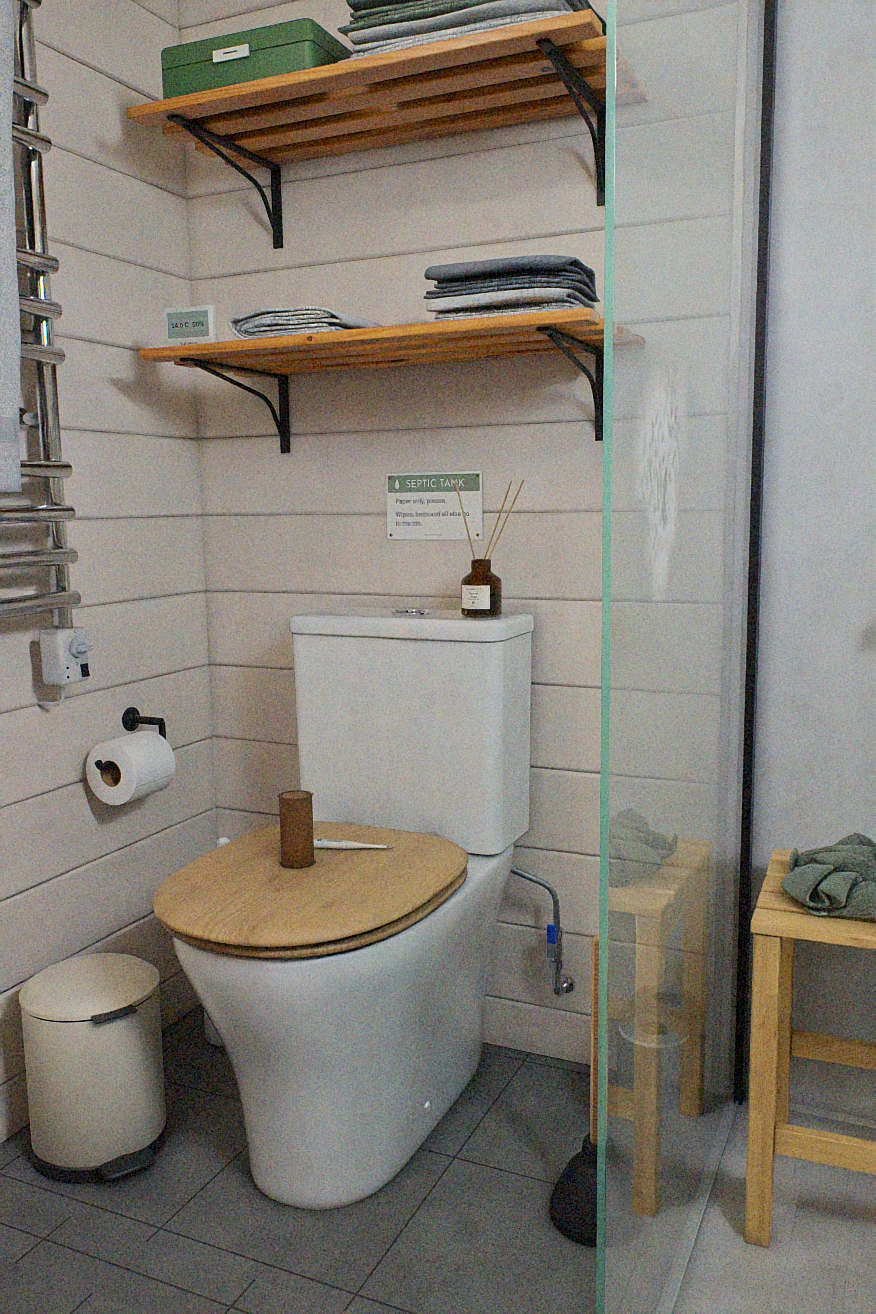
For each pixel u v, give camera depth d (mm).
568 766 1765
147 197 1822
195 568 1991
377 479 1838
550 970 1832
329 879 1426
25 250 1460
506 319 1392
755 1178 1361
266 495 1937
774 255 1516
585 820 1765
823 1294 1289
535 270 1435
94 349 1726
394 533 1834
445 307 1457
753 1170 1361
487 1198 1481
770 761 1618
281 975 1297
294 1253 1378
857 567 1528
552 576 1731
